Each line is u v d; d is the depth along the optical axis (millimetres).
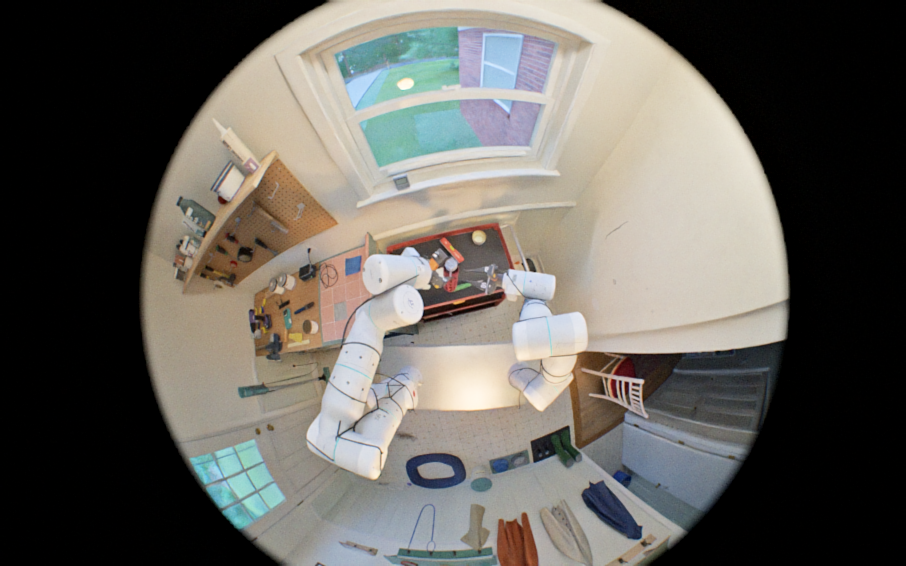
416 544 501
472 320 1863
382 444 305
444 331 1839
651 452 868
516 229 1372
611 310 1006
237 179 187
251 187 220
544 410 1649
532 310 511
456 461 1413
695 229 302
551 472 1228
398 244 1094
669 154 270
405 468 1475
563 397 1675
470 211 1047
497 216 1150
